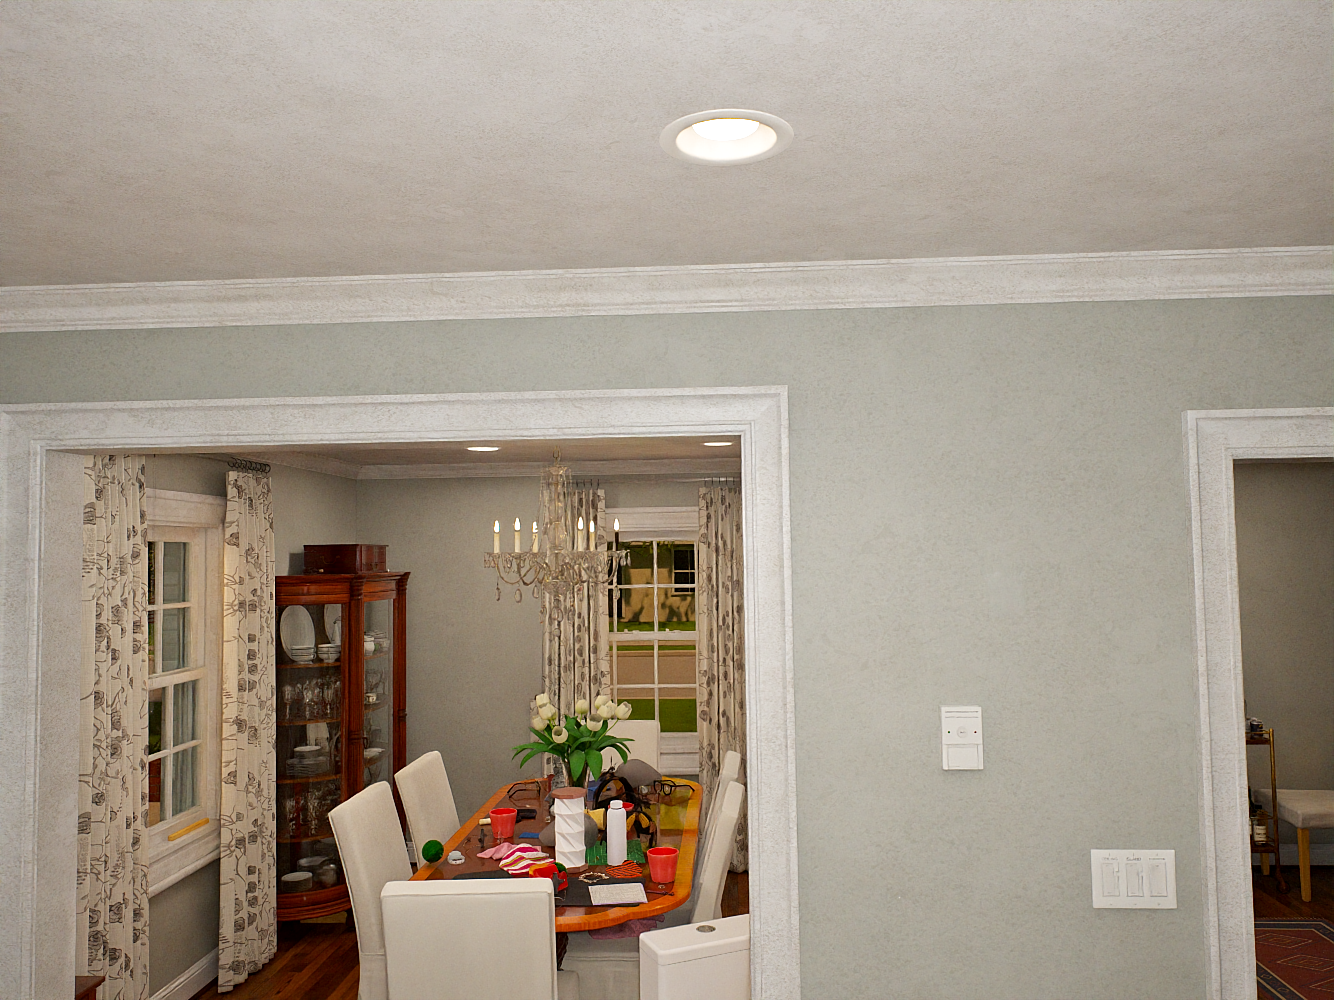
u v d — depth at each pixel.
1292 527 5.989
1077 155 1.503
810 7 1.085
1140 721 2.012
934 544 2.055
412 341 2.143
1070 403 2.055
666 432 2.090
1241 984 1.960
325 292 2.113
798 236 1.868
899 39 1.156
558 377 2.120
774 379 2.093
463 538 6.279
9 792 2.125
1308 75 1.259
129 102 1.286
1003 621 2.039
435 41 1.145
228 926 4.388
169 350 2.174
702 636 6.024
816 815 2.039
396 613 5.796
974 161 1.521
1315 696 5.928
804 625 2.062
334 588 5.099
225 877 4.397
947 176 1.580
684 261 2.016
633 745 5.404
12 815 2.122
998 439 2.060
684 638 6.203
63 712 2.221
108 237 1.816
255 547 4.677
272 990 4.401
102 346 2.183
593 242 1.886
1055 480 2.048
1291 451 2.012
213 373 2.165
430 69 1.210
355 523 6.318
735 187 1.614
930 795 2.028
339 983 4.463
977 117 1.366
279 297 2.128
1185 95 1.309
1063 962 1.995
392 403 2.117
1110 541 2.035
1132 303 2.059
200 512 4.438
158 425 2.151
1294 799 5.536
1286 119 1.387
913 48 1.177
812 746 2.047
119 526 3.677
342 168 1.512
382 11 1.081
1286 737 5.925
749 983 2.746
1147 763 2.007
